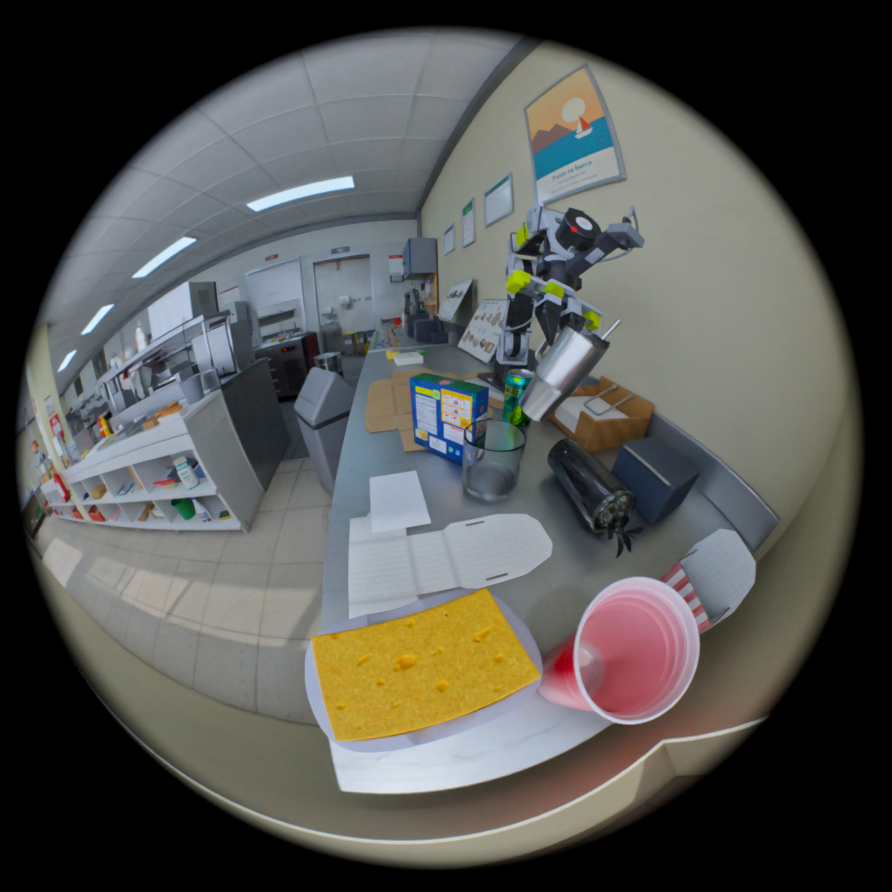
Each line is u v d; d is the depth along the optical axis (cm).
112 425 77.8
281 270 259.6
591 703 5.4
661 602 9.5
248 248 215.3
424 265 205.2
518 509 32.1
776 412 12.5
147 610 50.4
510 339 58.8
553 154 34.2
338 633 10.2
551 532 28.3
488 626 10.7
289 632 78.4
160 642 40.1
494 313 101.8
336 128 51.2
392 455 43.6
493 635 10.2
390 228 268.6
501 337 60.4
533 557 25.3
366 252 283.2
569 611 19.2
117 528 86.5
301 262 264.5
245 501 129.4
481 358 101.6
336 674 8.1
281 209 152.5
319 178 115.8
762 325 11.1
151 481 90.8
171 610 61.4
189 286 70.5
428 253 198.4
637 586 10.7
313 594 98.1
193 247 127.1
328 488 150.1
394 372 88.2
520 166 51.8
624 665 10.3
